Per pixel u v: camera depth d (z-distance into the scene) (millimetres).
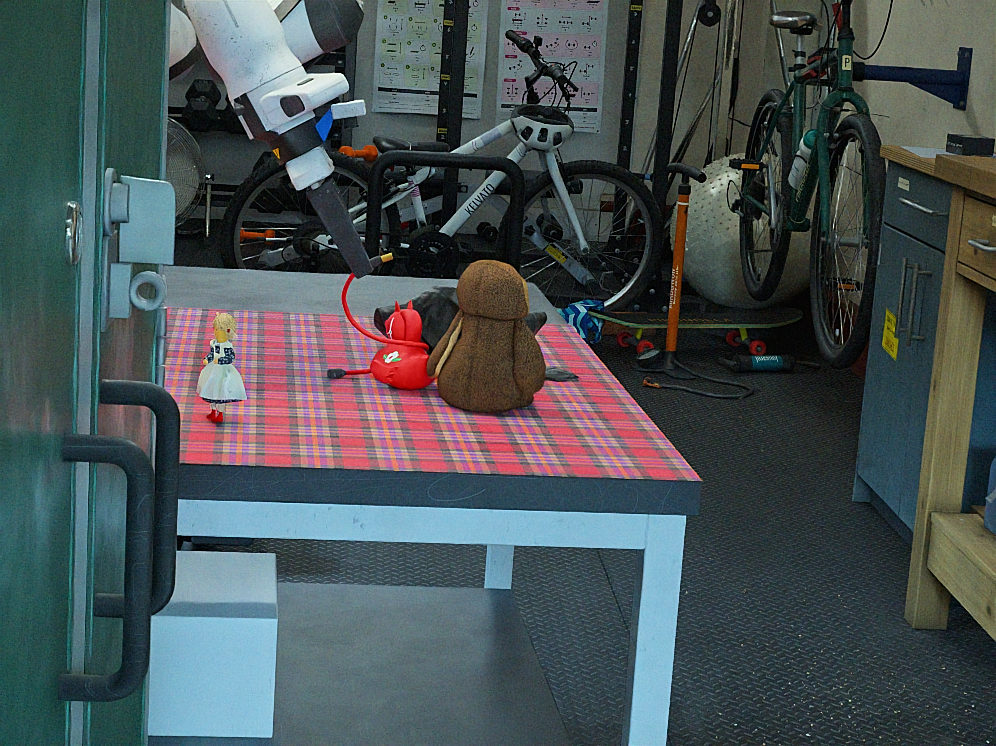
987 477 3826
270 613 2388
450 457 1879
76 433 795
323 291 2794
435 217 8025
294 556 3916
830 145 4935
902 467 4234
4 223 612
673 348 6063
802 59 5540
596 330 6389
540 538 1859
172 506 876
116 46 856
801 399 5782
